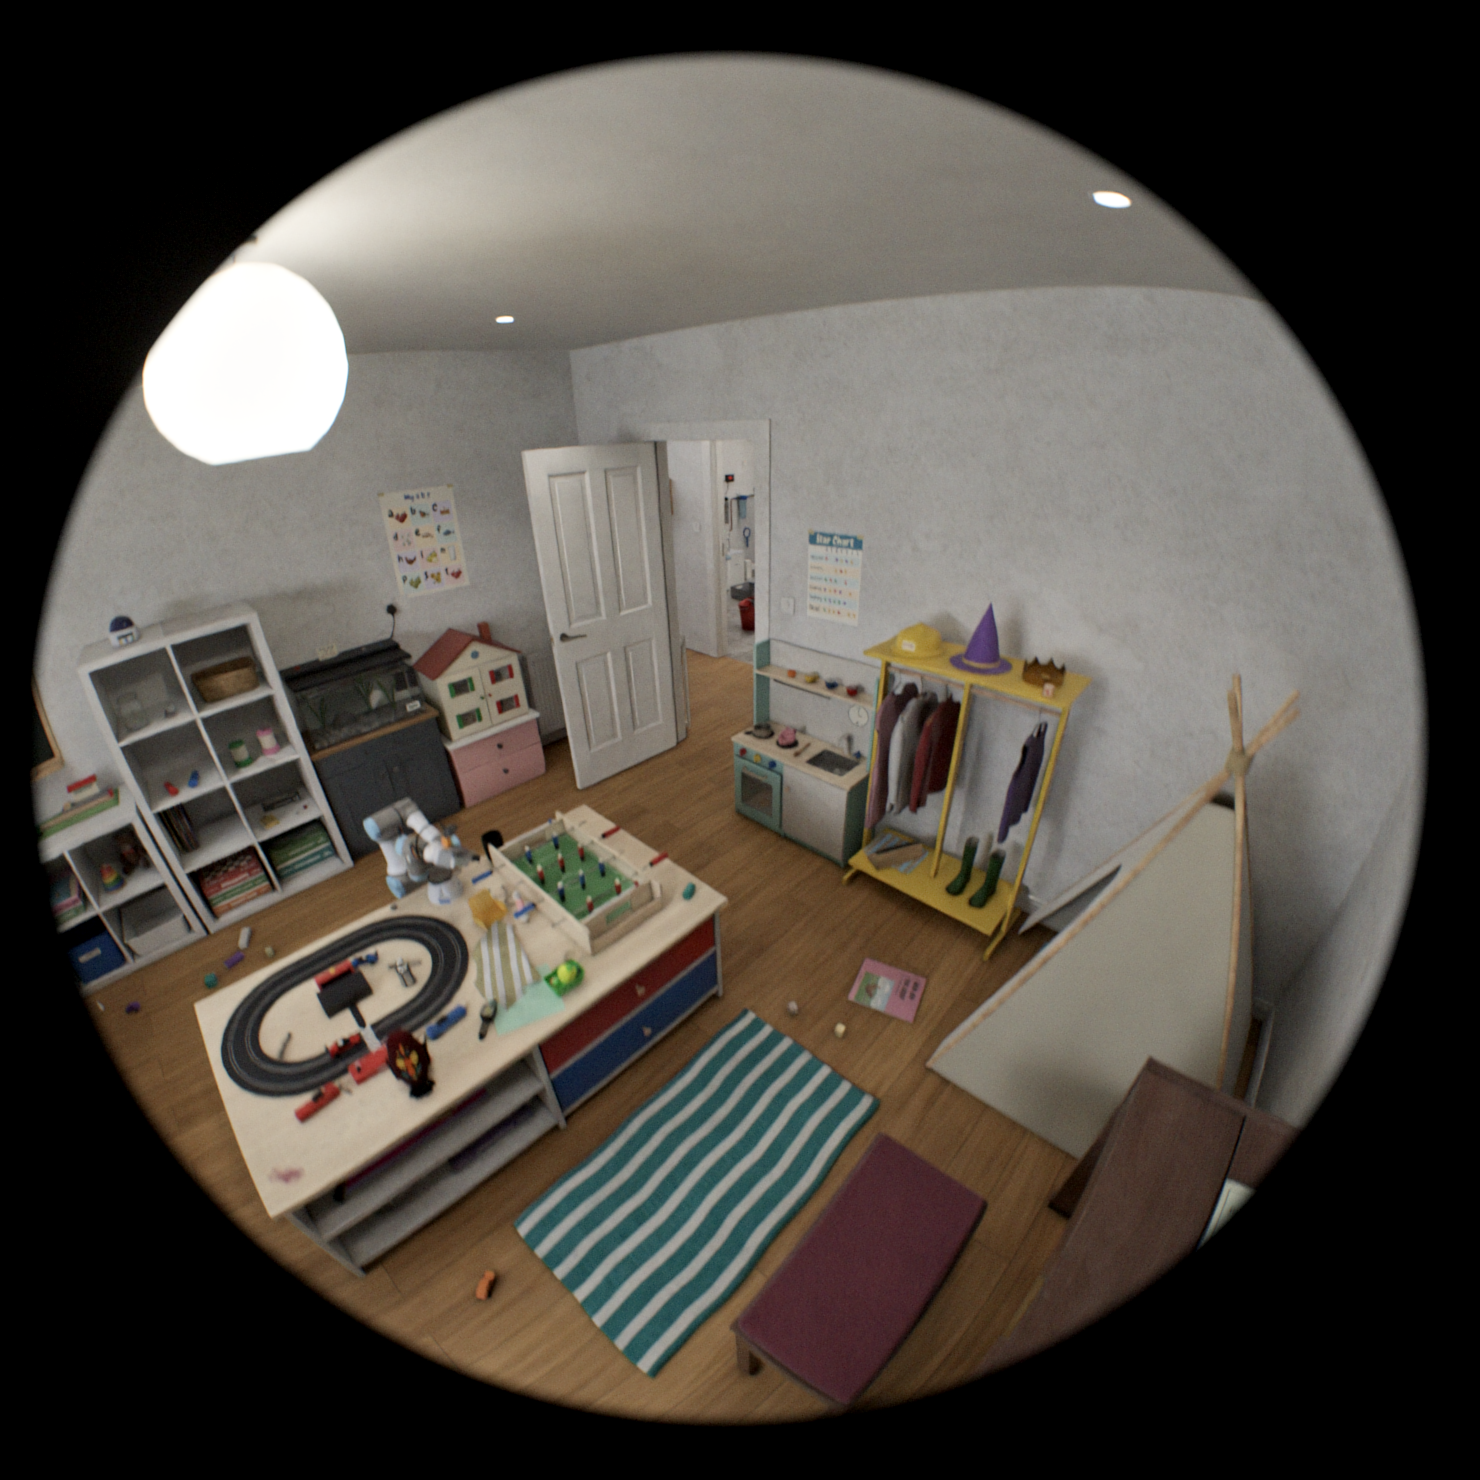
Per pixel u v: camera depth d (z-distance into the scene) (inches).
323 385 39.55
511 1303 57.58
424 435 122.46
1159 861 64.54
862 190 41.27
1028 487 83.48
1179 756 82.26
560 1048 71.37
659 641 151.81
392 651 124.42
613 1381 50.55
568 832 97.14
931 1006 92.78
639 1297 58.75
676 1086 82.06
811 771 117.43
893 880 109.91
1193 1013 61.82
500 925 81.54
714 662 225.55
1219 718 76.74
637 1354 53.20
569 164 34.69
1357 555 58.39
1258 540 66.18
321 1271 57.31
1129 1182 41.22
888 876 110.90
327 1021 67.14
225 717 111.60
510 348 125.49
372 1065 61.13
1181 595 74.89
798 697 128.47
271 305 34.05
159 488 90.90
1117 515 76.80
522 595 152.39
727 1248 63.42
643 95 25.65
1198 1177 40.31
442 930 80.39
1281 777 73.29
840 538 108.42
